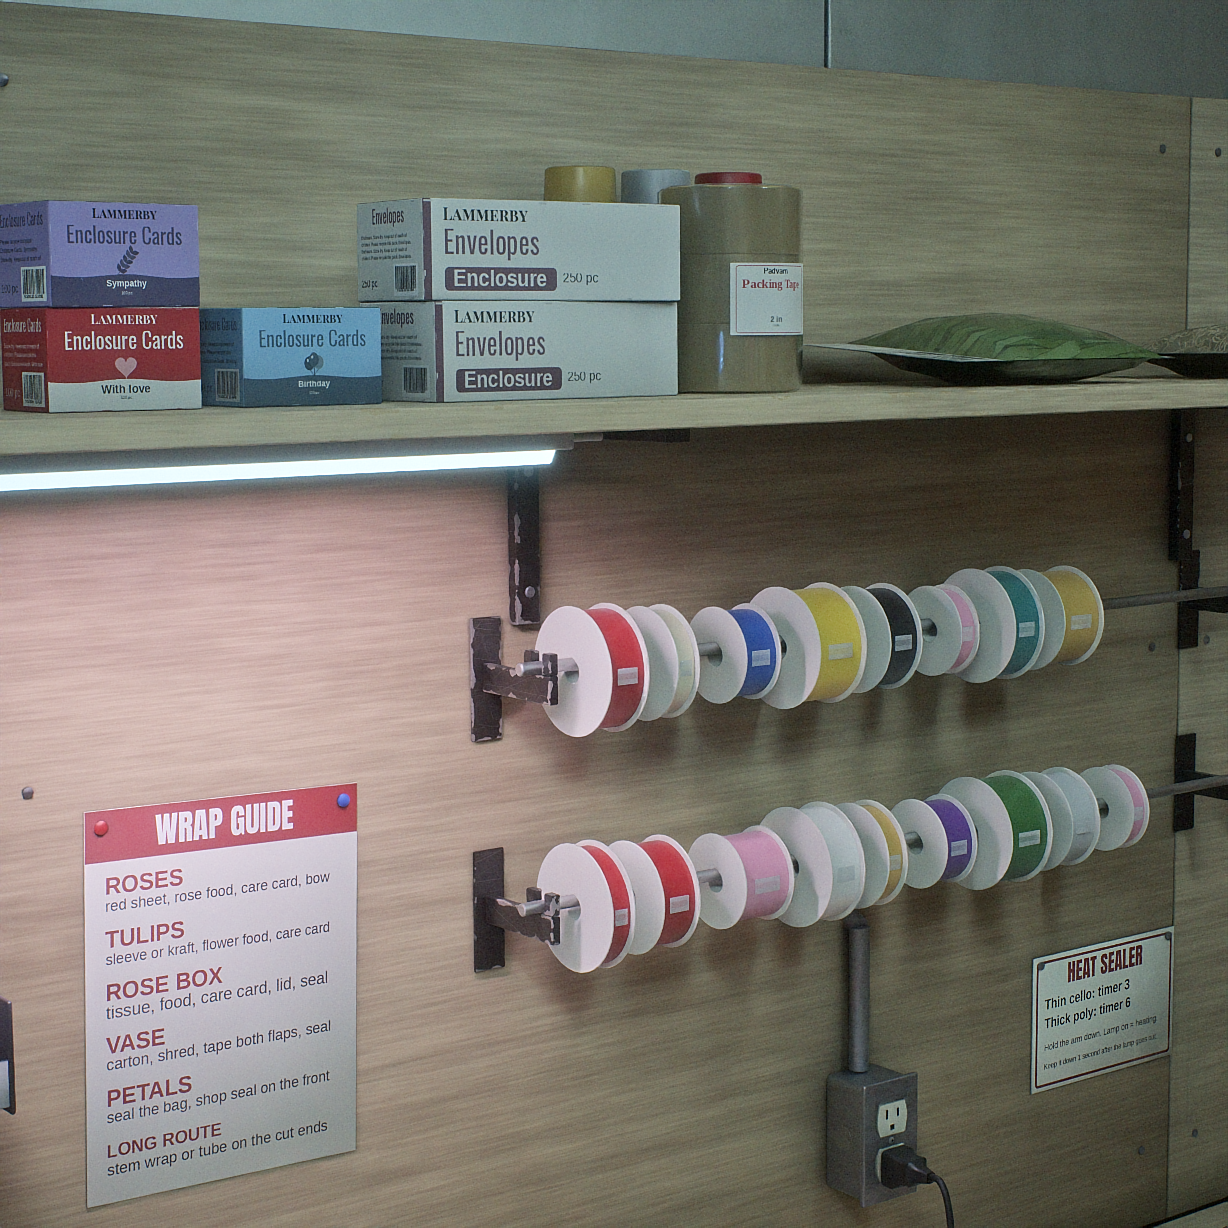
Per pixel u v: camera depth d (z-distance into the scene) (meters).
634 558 1.889
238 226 1.652
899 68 2.061
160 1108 1.677
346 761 1.745
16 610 1.580
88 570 1.608
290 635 1.707
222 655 1.675
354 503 1.729
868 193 2.005
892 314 2.034
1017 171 2.109
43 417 1.337
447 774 1.800
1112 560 2.233
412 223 1.539
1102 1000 2.278
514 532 1.804
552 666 1.736
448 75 1.744
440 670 1.788
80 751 1.617
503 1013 1.852
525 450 1.587
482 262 1.556
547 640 1.790
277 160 1.666
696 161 1.891
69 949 1.625
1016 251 2.118
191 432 1.381
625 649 1.746
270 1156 1.735
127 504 1.621
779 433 1.969
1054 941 2.232
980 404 1.769
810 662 1.862
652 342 1.645
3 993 1.599
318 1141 1.759
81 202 1.392
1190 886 2.346
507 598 1.819
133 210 1.414
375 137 1.712
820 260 1.979
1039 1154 2.247
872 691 2.060
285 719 1.711
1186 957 2.352
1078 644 2.053
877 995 2.098
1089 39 2.201
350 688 1.742
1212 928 2.373
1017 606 1.993
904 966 2.115
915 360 1.919
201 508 1.655
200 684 1.667
